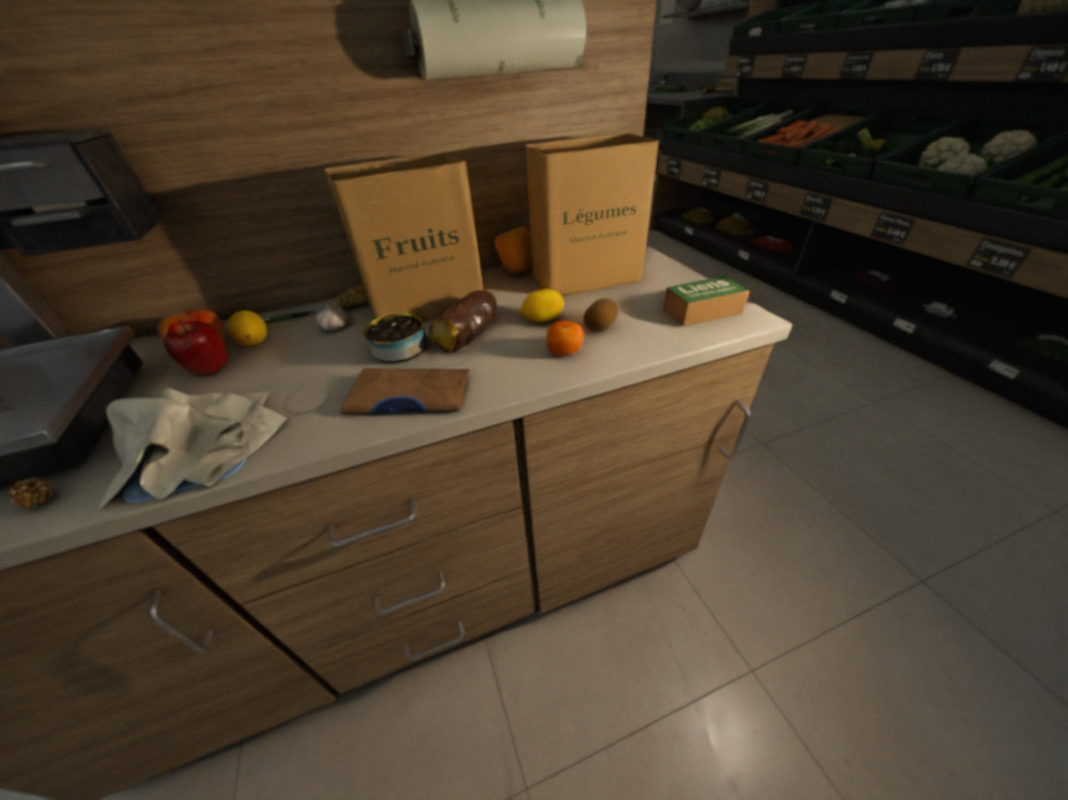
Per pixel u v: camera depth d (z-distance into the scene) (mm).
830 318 2288
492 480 691
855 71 2240
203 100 652
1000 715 937
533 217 816
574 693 1015
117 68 602
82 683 629
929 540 1265
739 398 809
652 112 4082
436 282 756
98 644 595
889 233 1901
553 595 1031
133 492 496
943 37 1900
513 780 899
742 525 1341
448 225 708
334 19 651
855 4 2398
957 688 979
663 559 1145
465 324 691
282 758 950
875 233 1954
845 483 1443
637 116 898
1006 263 1570
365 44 680
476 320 709
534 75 788
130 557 528
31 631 540
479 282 791
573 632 1122
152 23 589
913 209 1807
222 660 717
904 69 2052
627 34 802
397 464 596
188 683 721
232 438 516
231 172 714
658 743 933
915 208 1798
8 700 596
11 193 577
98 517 473
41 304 689
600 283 845
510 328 751
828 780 871
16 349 644
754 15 2844
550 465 722
